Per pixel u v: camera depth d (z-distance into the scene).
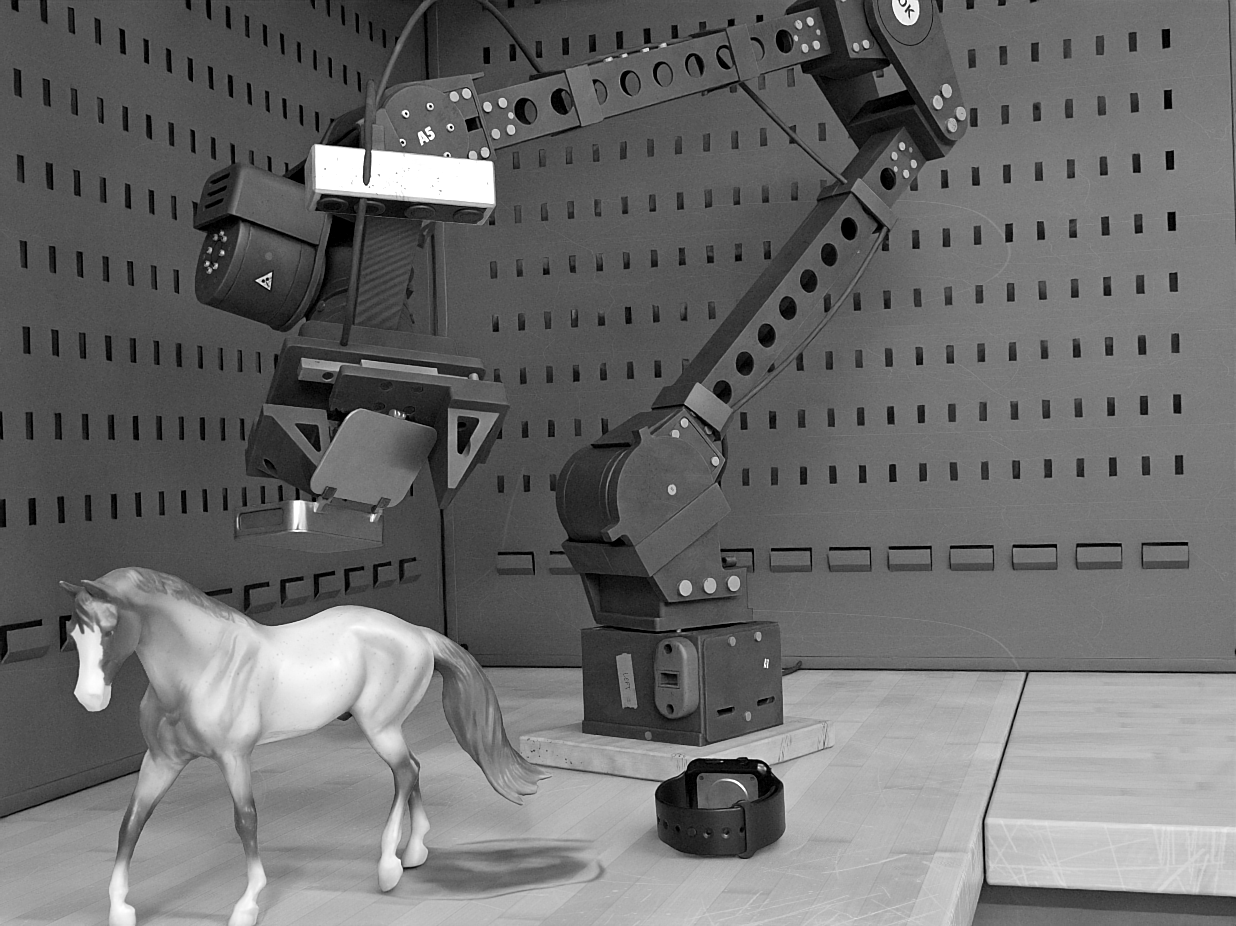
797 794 0.866
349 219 0.826
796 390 1.359
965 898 0.696
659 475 0.933
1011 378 1.305
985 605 1.314
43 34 0.922
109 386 0.974
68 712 0.926
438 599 1.447
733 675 0.947
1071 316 1.290
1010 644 1.309
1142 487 1.276
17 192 0.895
